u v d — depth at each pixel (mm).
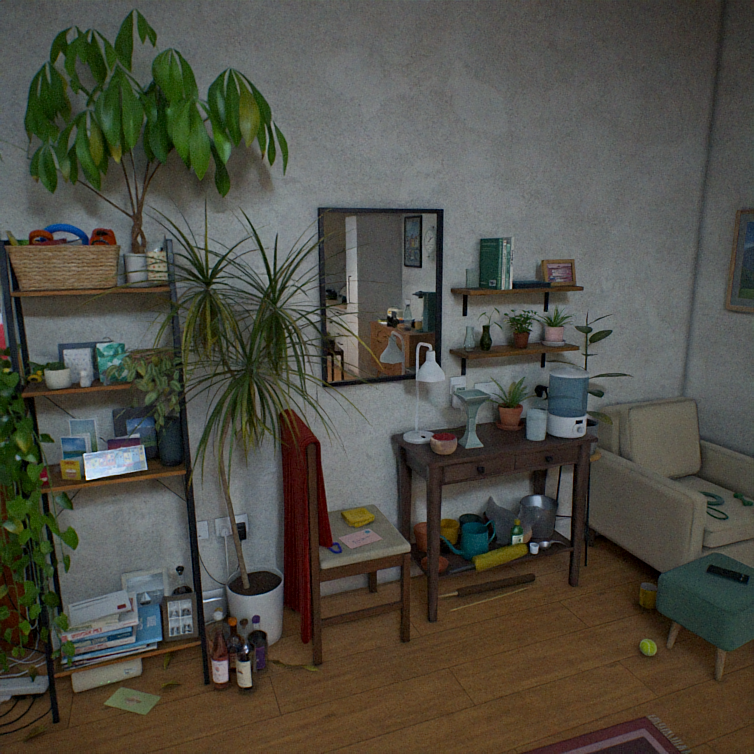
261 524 2818
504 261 2790
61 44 1969
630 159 3144
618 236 3216
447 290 2918
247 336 2617
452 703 2294
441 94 2708
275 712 2257
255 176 2495
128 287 2236
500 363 3112
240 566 2611
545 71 2868
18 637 2606
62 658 2241
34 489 2131
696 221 3388
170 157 2367
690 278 3458
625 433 3196
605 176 3110
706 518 2850
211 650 2529
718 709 2255
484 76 2764
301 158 2546
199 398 2597
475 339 3030
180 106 1980
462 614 2839
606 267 3229
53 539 2421
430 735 2147
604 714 2236
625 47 2998
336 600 2957
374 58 2571
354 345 2565
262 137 2094
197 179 2418
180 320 2496
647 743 2100
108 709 2277
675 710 2252
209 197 2448
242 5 2349
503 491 3287
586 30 2902
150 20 2249
